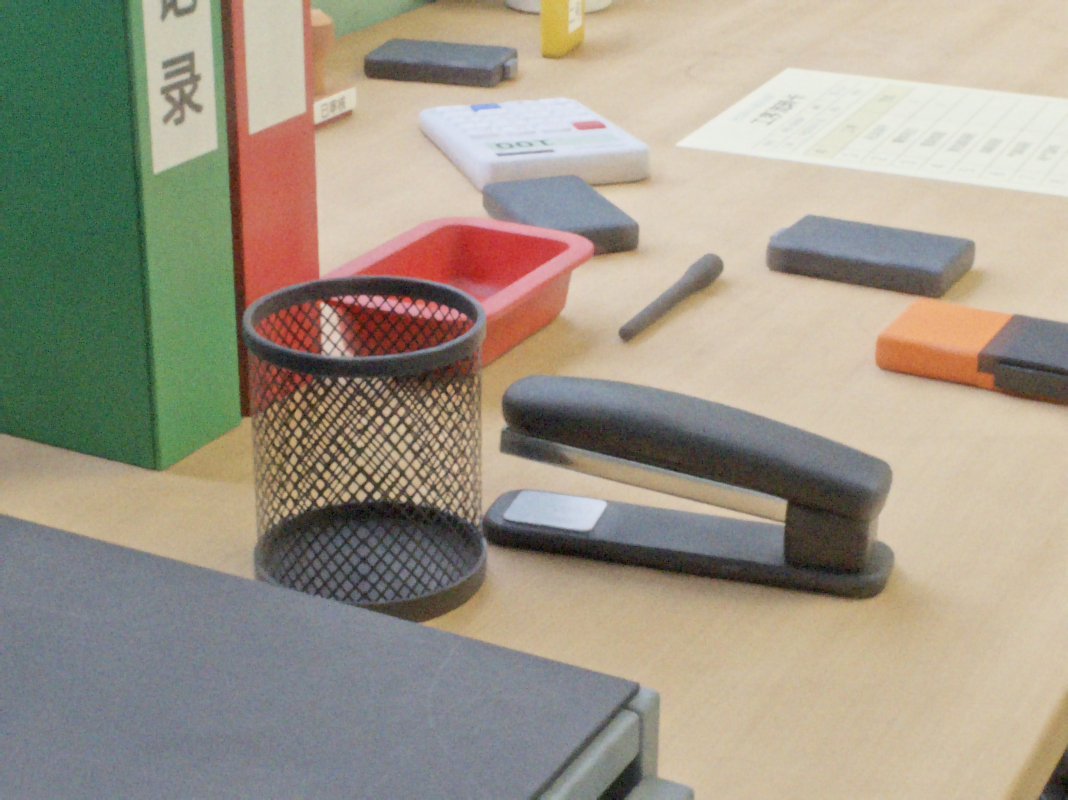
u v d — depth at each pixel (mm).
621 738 498
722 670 698
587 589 750
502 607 737
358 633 534
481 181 1177
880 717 672
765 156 1250
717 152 1260
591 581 755
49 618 540
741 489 751
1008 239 1113
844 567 745
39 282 833
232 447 861
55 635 532
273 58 853
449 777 474
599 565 767
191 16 800
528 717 498
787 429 754
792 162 1241
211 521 798
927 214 1151
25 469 840
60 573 563
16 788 469
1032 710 676
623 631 722
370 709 500
